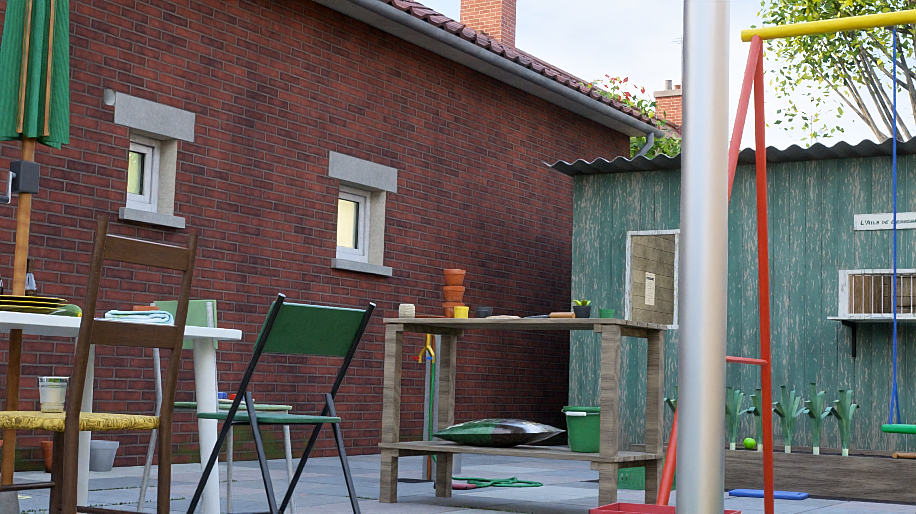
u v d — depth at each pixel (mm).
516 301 11879
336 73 9644
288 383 9083
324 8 9539
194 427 8275
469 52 10625
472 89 11307
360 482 7166
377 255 10131
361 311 3961
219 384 8484
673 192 10436
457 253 11030
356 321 3965
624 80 17728
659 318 12255
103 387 7634
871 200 9593
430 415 7428
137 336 3191
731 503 6570
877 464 7118
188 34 8316
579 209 10870
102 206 7663
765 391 5293
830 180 9769
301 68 9292
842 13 15632
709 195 1272
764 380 5285
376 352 9991
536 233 12238
